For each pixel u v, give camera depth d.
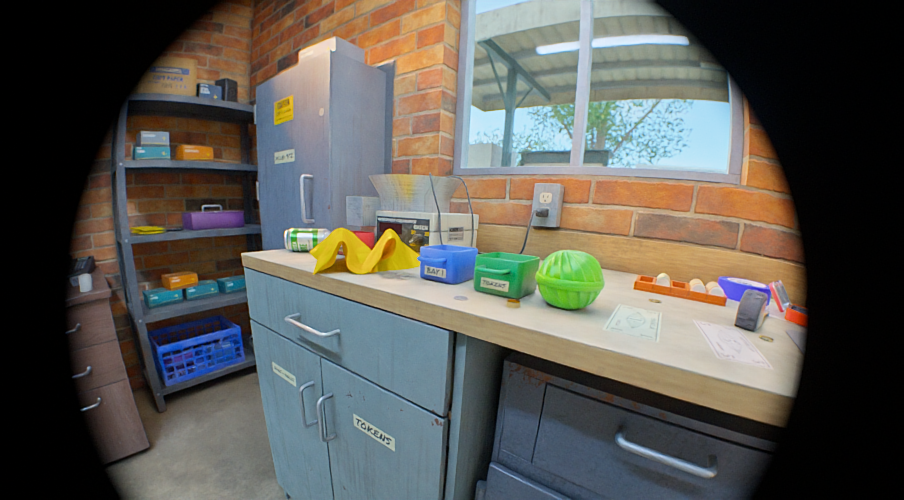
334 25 1.299
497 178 1.015
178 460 1.213
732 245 0.684
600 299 0.542
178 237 1.436
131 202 1.479
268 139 1.296
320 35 1.363
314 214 1.191
